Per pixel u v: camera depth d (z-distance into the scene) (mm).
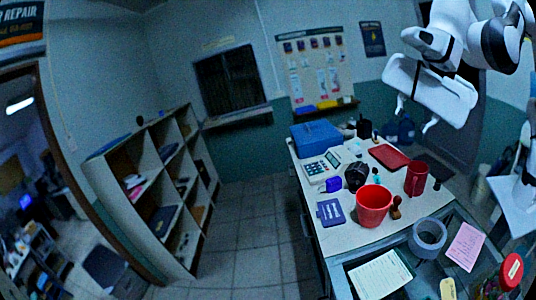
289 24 1794
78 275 1120
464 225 272
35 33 288
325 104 2154
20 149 1853
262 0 1666
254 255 1420
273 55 1947
